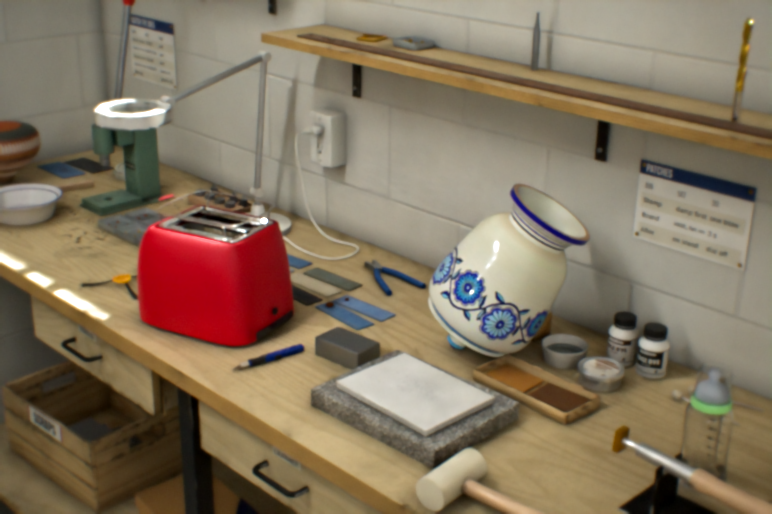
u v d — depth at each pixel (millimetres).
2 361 3044
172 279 1890
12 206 2530
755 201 1681
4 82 2820
